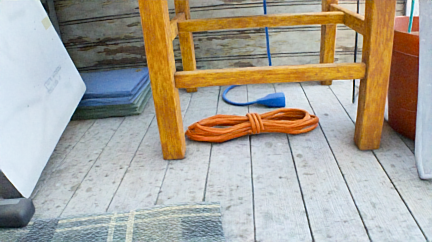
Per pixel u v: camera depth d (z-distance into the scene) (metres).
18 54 0.652
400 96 0.679
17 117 0.616
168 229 0.510
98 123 0.910
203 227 0.508
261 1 1.023
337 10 0.828
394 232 0.471
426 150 0.554
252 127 0.755
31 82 0.679
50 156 0.764
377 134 0.663
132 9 1.053
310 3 1.015
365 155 0.665
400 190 0.555
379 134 0.663
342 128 0.776
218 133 0.745
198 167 0.678
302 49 1.082
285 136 0.765
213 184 0.623
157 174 0.666
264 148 0.725
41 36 0.742
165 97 0.648
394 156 0.651
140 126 0.871
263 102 0.912
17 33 0.659
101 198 0.607
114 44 1.108
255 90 1.038
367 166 0.630
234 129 0.753
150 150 0.755
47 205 0.596
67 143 0.817
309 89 1.013
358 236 0.474
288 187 0.597
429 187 0.553
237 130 0.763
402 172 0.601
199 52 1.106
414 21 0.767
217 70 0.638
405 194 0.544
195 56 1.113
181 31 0.805
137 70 1.041
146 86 1.044
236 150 0.726
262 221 0.524
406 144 0.690
